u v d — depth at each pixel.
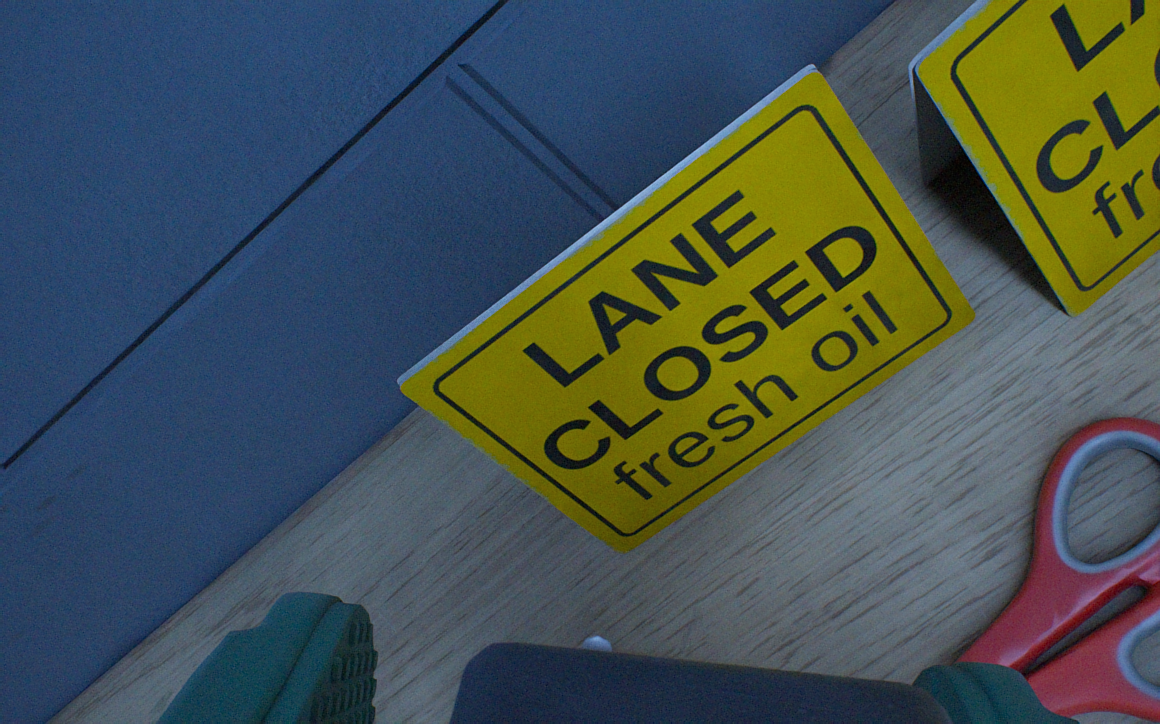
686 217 0.301
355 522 0.450
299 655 0.126
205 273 0.356
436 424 0.446
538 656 0.073
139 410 0.387
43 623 0.452
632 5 0.355
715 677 0.072
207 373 0.389
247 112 0.319
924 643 0.331
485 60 0.344
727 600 0.365
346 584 0.443
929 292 0.341
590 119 0.384
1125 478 0.319
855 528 0.352
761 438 0.365
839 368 0.353
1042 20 0.272
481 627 0.406
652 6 0.359
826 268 0.325
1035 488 0.330
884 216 0.317
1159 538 0.300
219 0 0.290
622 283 0.310
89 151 0.305
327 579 0.448
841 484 0.358
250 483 0.447
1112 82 0.290
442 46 0.333
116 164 0.312
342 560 0.447
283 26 0.304
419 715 0.407
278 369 0.405
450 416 0.327
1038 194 0.304
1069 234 0.317
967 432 0.344
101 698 0.488
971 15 0.264
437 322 0.426
